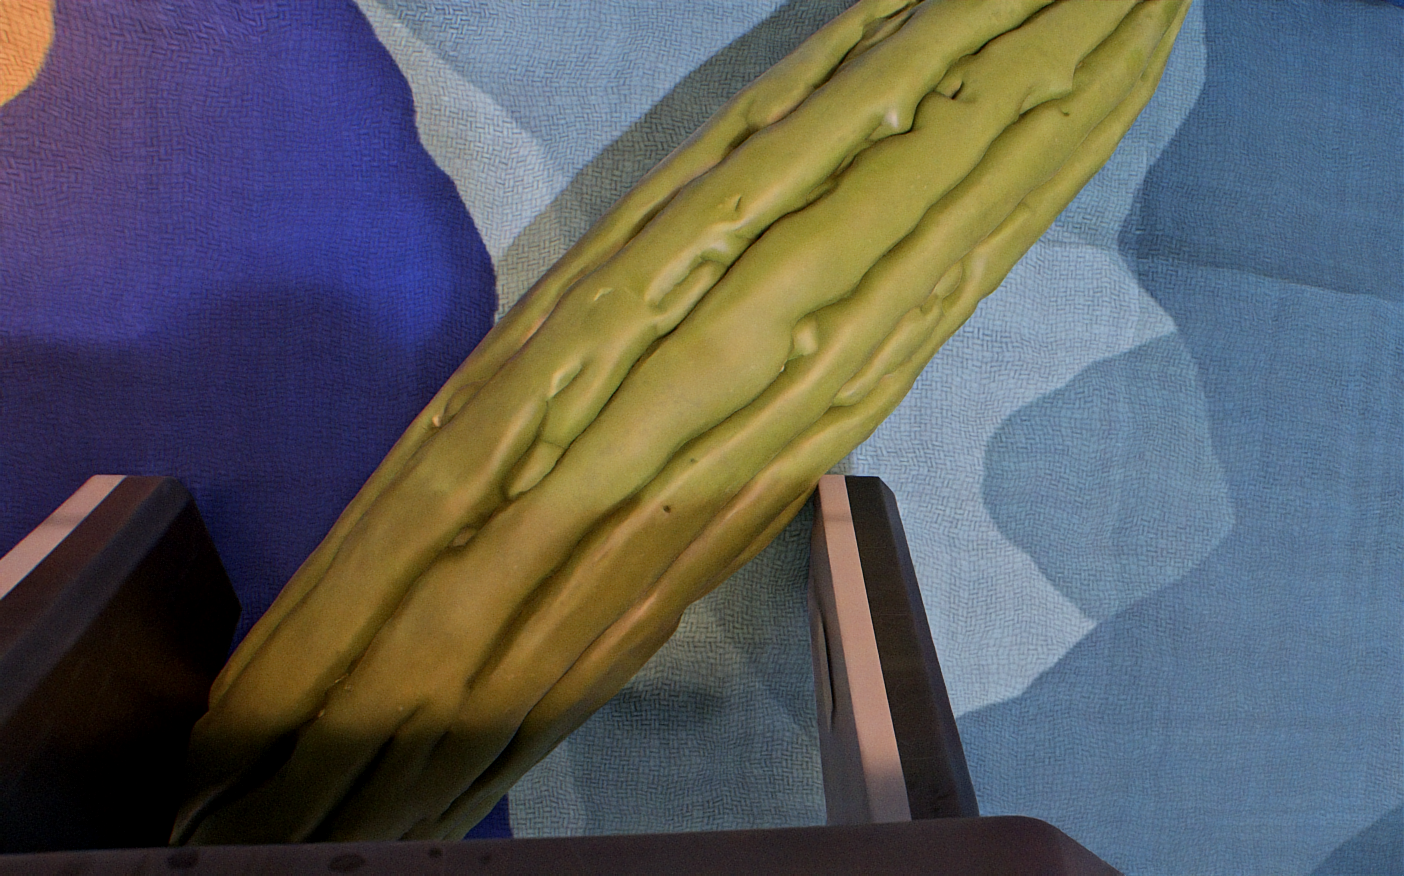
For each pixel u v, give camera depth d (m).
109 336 0.104
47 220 0.101
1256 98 0.135
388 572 0.087
